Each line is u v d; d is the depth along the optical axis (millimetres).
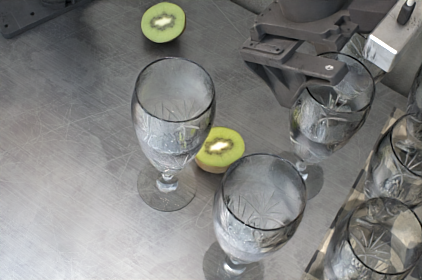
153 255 654
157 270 646
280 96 570
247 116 759
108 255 649
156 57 792
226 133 700
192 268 651
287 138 748
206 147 687
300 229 687
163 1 844
